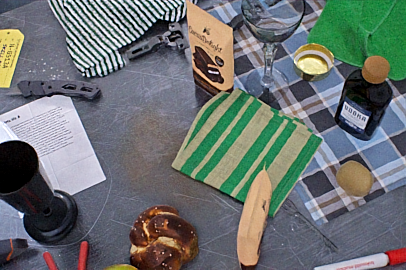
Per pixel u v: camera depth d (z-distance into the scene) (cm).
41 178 56.7
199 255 65.9
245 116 74.8
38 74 82.0
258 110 75.0
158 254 61.4
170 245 63.3
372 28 82.9
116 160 73.4
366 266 62.9
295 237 66.6
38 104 78.9
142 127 76.1
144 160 73.2
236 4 87.7
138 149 74.2
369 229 66.6
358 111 68.0
